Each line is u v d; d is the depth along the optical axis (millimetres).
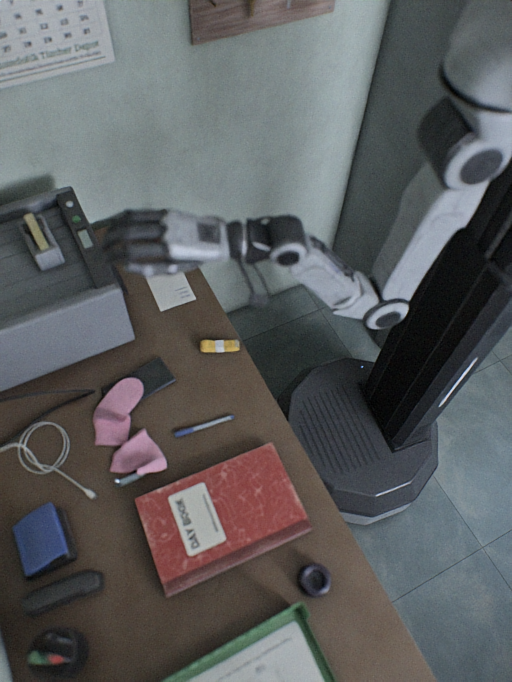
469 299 1153
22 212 1317
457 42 720
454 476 1994
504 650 1702
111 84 1288
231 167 1681
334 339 2292
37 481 1170
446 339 1283
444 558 1841
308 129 1706
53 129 1309
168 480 1182
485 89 686
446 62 724
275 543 1096
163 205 1674
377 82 1643
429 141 809
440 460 2025
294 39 1425
